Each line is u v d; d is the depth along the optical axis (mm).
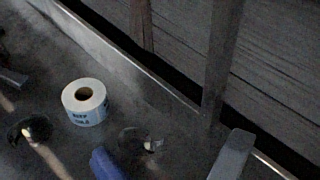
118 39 890
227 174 311
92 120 691
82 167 648
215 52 414
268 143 634
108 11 841
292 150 591
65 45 878
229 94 639
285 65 491
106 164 549
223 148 327
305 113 516
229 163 317
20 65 850
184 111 608
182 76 738
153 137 671
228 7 354
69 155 668
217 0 361
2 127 732
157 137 670
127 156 651
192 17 593
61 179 637
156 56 779
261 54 515
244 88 593
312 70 460
